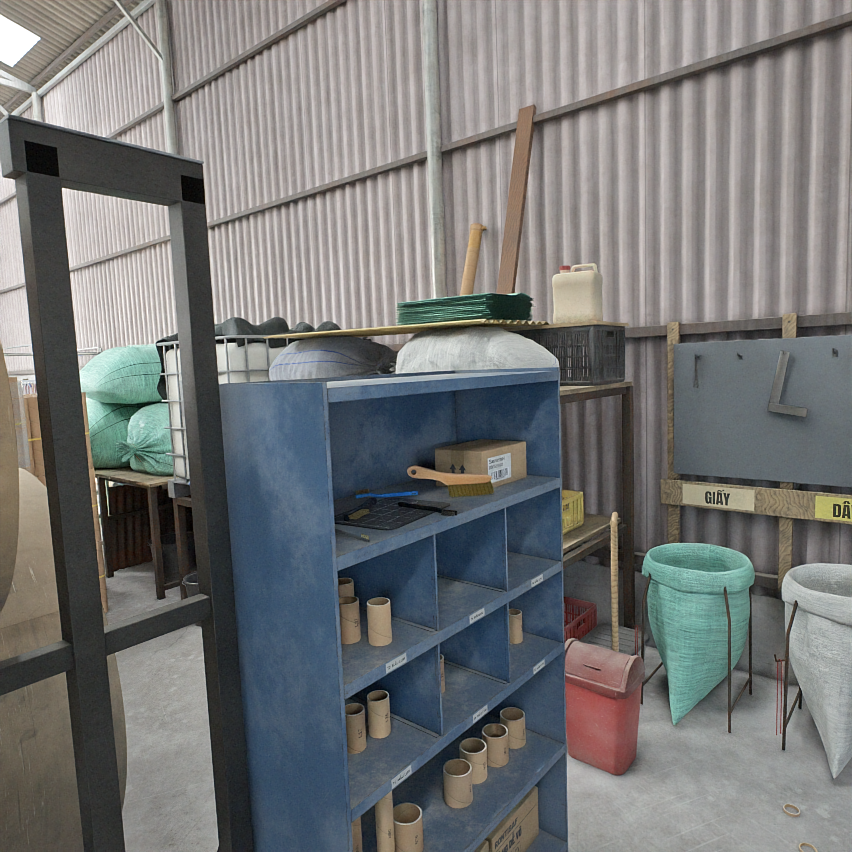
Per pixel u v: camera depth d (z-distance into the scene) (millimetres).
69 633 1213
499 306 2931
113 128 7383
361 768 1469
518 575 1930
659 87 3424
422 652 1501
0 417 1153
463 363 2837
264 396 1357
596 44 3623
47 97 8464
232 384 1431
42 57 7962
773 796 2463
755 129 3151
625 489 3576
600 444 3866
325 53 5035
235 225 6064
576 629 3486
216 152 6138
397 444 2025
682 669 2914
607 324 3225
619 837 2286
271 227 5699
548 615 2098
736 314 3274
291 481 1327
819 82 2943
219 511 1441
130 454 5037
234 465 1460
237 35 5739
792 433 3081
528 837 2125
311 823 1410
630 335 3595
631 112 3532
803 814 2362
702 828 2313
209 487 1419
